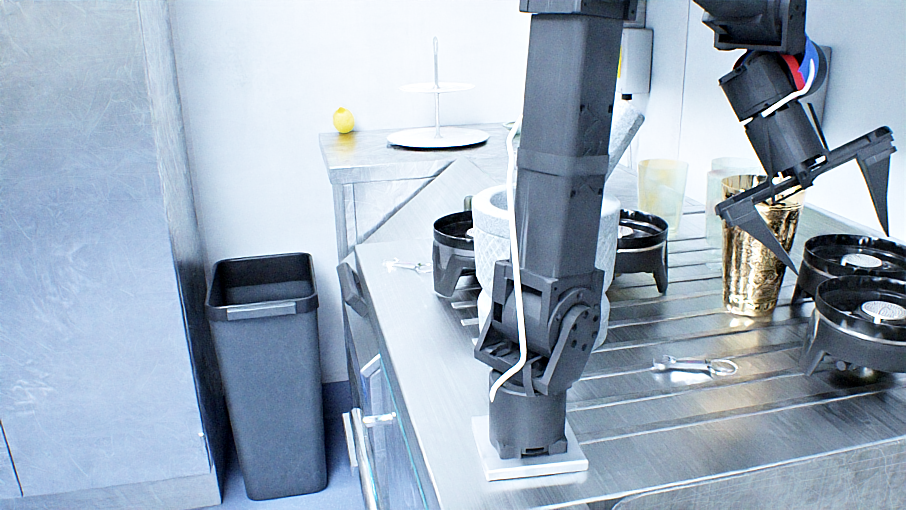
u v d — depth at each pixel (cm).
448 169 161.5
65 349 158.3
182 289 163.7
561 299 53.0
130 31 140.1
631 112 72.4
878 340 62.1
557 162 50.4
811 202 104.8
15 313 153.1
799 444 58.7
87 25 137.8
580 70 48.5
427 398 67.1
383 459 125.0
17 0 133.3
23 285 151.5
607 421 62.8
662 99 144.4
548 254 52.4
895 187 89.0
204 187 197.4
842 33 94.8
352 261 159.6
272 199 202.9
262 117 194.8
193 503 187.2
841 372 69.7
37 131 142.1
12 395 158.9
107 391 163.9
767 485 56.4
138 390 165.5
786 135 65.7
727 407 64.4
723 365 71.7
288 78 192.9
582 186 51.4
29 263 150.3
